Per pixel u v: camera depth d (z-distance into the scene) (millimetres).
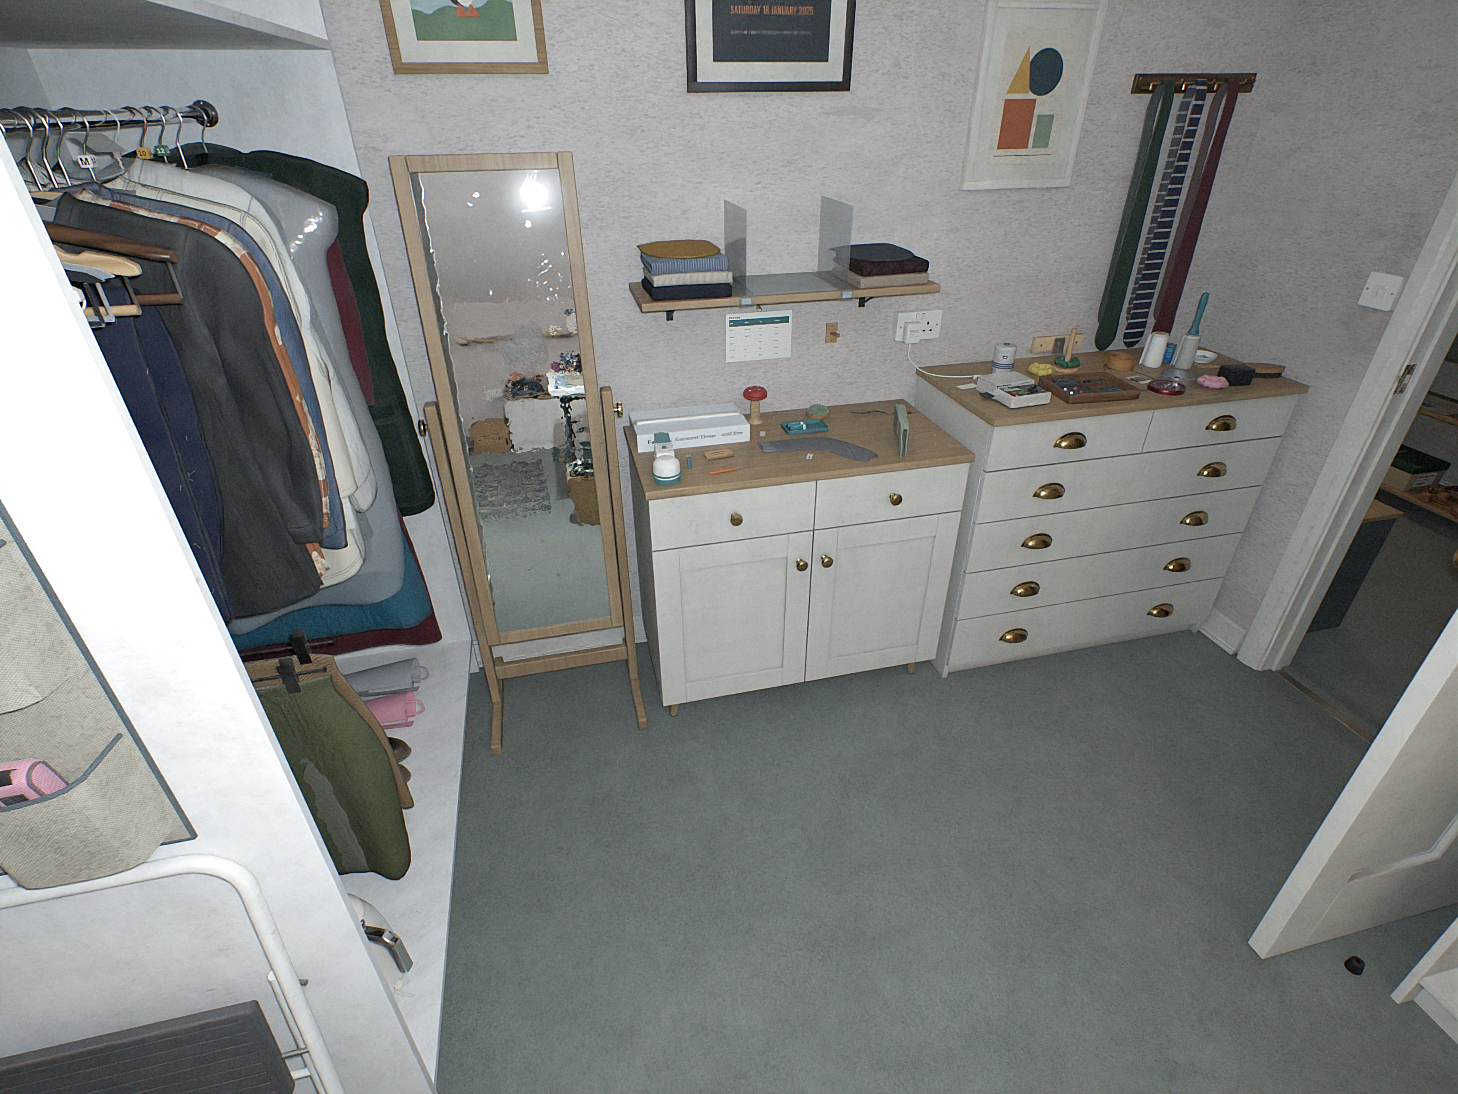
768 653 2195
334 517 1333
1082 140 2110
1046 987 1591
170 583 730
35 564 686
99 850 794
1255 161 2241
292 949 1034
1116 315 2352
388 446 1924
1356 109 1953
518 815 1985
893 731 2237
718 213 1977
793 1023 1534
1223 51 2077
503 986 1603
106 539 694
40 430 635
